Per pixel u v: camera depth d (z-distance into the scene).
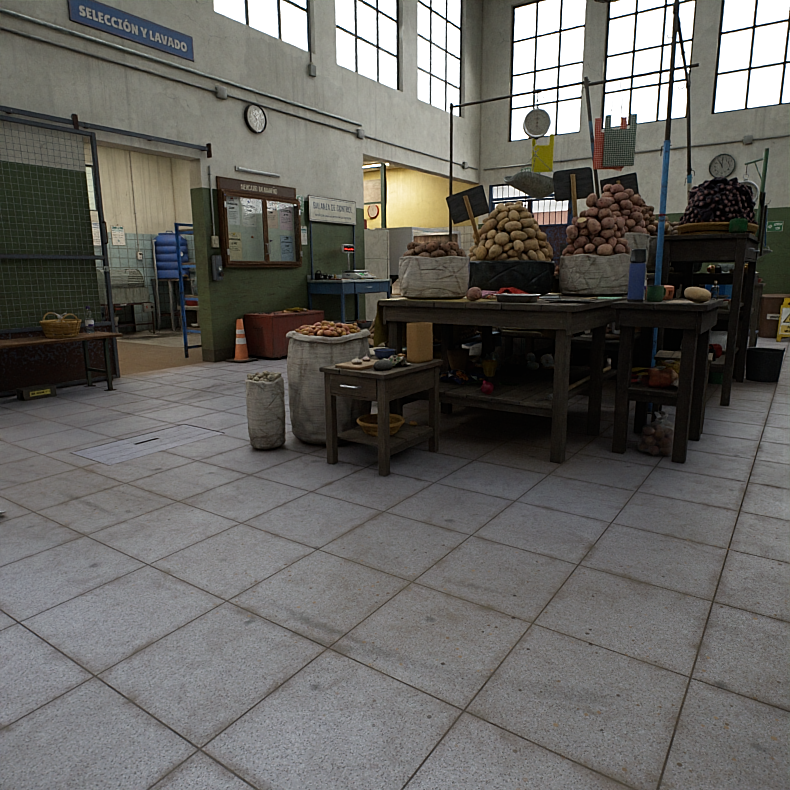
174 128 5.710
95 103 5.072
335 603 1.741
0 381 4.644
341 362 3.196
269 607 1.722
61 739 1.239
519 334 4.633
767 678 1.410
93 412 4.146
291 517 2.352
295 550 2.073
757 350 5.290
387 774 1.148
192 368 6.018
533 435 3.497
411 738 1.236
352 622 1.646
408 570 1.930
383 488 2.659
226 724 1.278
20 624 1.647
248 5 6.380
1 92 4.491
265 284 6.878
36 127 4.715
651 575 1.888
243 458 3.101
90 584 1.856
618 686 1.386
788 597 1.757
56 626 1.636
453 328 4.222
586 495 2.561
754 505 2.441
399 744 1.221
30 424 3.827
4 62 4.486
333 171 7.627
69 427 3.747
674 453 2.981
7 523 2.313
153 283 9.970
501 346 5.041
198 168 6.020
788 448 3.212
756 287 6.450
